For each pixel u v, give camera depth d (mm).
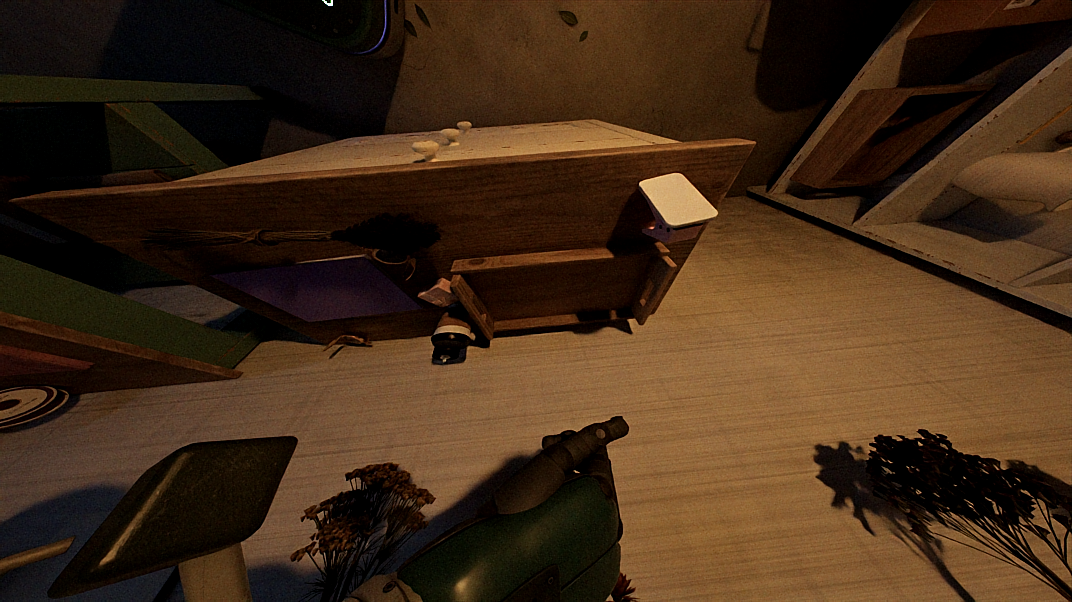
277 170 376
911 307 565
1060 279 510
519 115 815
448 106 777
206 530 51
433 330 556
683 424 397
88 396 502
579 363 498
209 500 53
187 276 351
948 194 692
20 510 357
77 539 323
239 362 550
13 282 325
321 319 461
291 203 274
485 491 344
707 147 264
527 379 476
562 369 489
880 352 479
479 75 722
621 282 453
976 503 229
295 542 314
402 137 708
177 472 53
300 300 407
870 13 687
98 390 498
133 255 313
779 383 442
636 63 731
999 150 589
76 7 561
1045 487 206
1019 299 566
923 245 673
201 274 350
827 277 666
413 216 302
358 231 266
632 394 441
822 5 666
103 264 703
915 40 653
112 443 425
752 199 1135
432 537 310
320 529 224
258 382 505
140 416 461
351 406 453
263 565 299
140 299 770
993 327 510
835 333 520
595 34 673
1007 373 432
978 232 709
